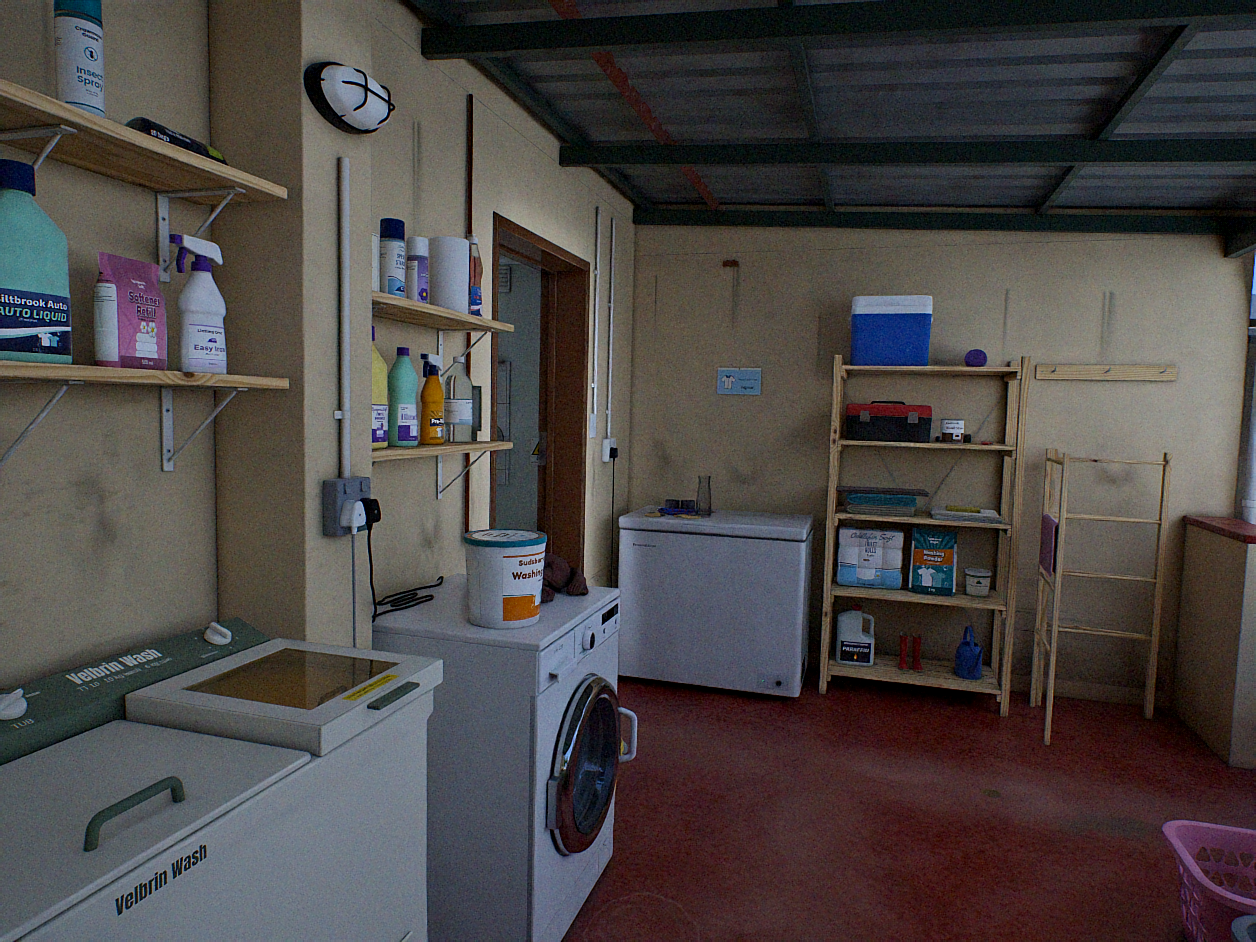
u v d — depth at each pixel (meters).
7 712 1.139
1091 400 3.857
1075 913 2.235
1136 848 2.584
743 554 3.784
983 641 4.076
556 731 1.933
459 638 1.863
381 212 2.208
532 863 1.847
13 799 1.007
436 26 2.429
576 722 1.964
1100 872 2.441
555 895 1.980
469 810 1.887
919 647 3.993
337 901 1.239
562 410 3.842
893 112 2.835
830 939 2.098
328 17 1.627
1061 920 2.202
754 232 4.274
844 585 4.028
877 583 3.973
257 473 1.658
